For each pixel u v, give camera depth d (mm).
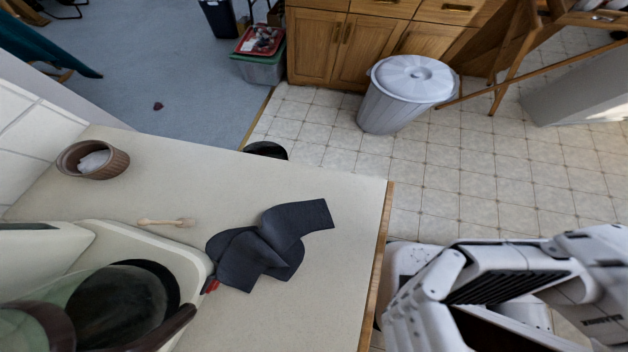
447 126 1487
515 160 1367
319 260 304
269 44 1430
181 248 283
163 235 320
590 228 181
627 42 889
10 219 331
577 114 1349
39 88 331
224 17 1706
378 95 1095
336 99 1600
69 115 374
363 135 1456
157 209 338
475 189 1281
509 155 1383
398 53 1179
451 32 1010
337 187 353
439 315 100
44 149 357
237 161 375
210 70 1743
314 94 1623
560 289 150
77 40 1921
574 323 151
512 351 433
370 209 336
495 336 466
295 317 274
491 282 133
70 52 1849
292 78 1567
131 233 286
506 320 499
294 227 322
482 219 1202
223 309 279
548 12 924
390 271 775
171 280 255
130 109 1565
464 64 1533
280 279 285
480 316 509
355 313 276
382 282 816
